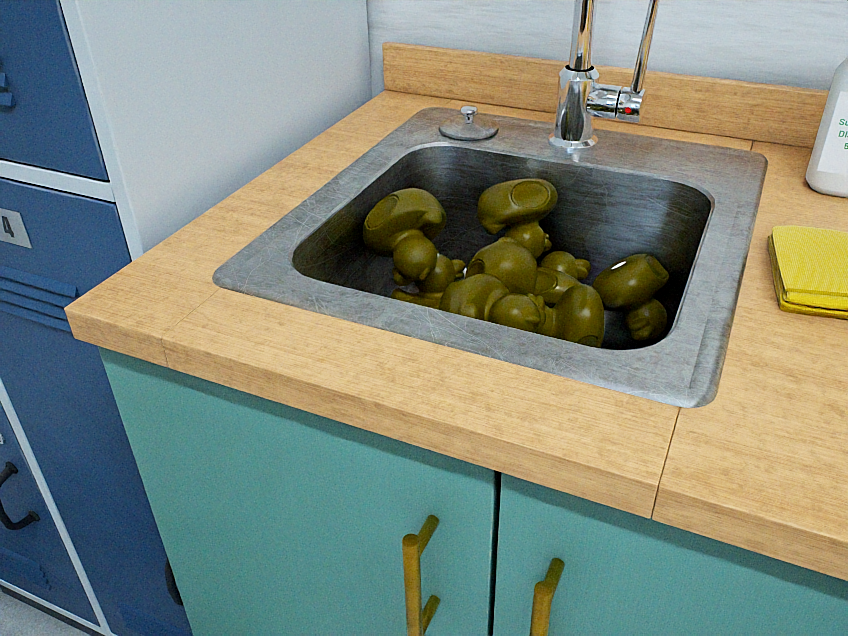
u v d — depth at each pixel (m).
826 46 0.789
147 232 0.696
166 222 0.716
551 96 0.910
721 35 0.824
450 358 0.535
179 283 0.622
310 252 0.691
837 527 0.409
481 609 0.596
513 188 0.765
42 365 0.881
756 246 0.653
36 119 0.661
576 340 0.704
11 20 0.611
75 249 0.737
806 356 0.529
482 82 0.937
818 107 0.796
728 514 0.426
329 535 0.631
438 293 0.773
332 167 0.804
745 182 0.750
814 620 0.457
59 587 1.237
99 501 1.007
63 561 1.170
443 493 0.540
